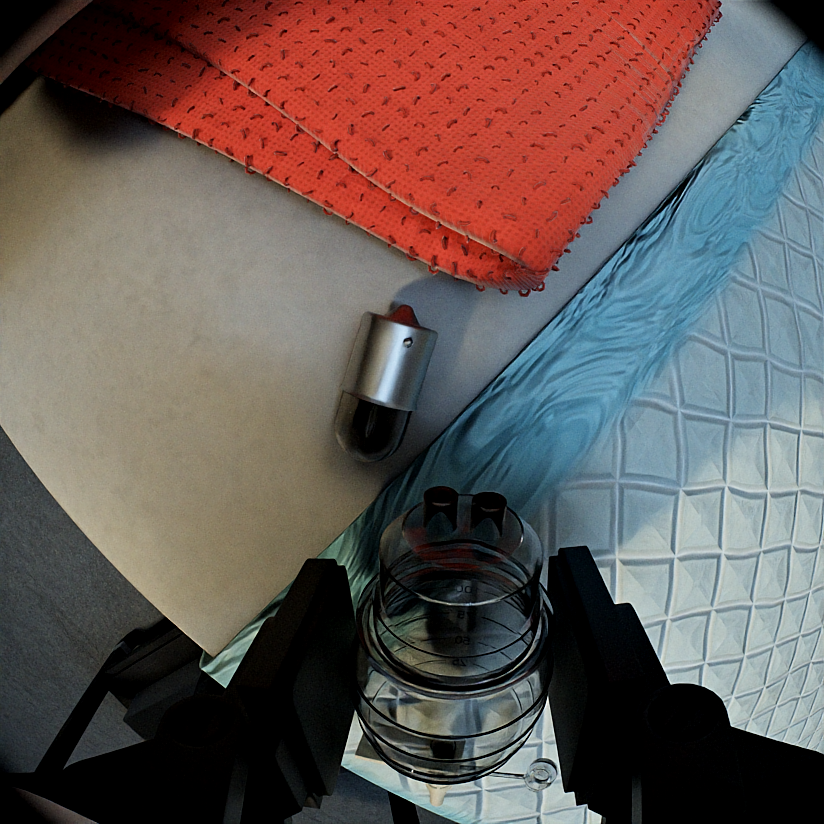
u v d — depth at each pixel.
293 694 0.058
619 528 0.121
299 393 0.108
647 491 0.122
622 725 0.051
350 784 1.095
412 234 0.093
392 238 0.093
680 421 0.122
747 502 0.129
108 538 0.103
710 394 0.123
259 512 0.108
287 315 0.106
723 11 0.117
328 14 0.080
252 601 0.110
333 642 0.079
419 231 0.093
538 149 0.081
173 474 0.104
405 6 0.082
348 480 0.111
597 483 0.119
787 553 0.137
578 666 0.060
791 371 0.129
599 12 0.088
